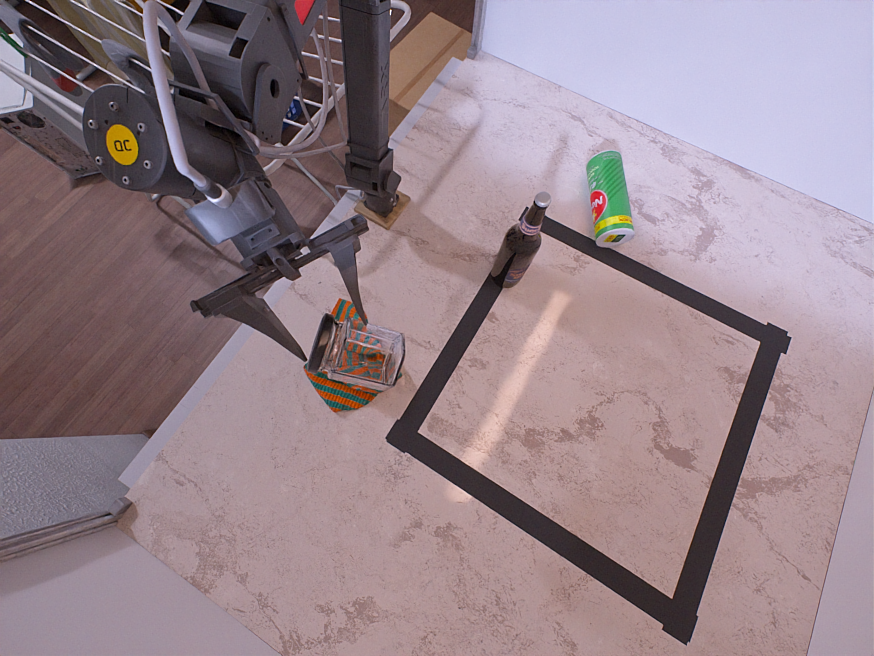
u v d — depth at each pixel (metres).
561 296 0.655
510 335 0.633
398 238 0.685
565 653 0.505
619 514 0.555
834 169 0.660
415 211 0.702
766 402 0.606
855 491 0.558
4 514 0.722
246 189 0.216
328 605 0.518
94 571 0.457
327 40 0.421
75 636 0.378
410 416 0.592
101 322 1.509
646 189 0.721
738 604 0.524
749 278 0.669
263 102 0.270
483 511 0.554
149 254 1.598
